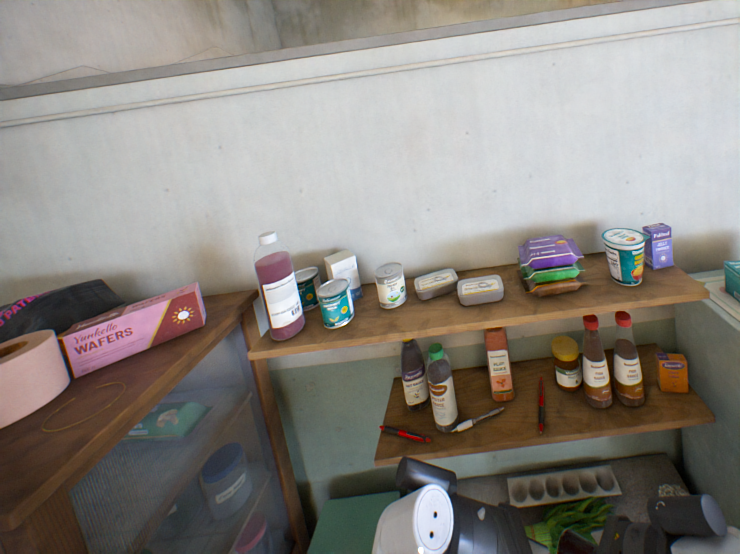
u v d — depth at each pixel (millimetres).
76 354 581
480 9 3274
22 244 848
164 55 1956
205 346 648
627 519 519
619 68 805
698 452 819
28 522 392
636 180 842
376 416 923
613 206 850
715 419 735
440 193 841
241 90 787
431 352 720
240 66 791
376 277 743
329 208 843
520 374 857
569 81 807
